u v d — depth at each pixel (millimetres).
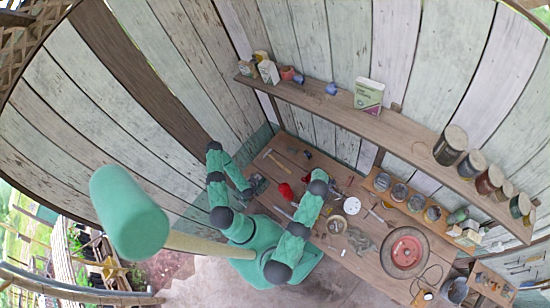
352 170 1480
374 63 648
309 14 658
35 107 436
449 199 833
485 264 800
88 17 482
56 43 410
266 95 1498
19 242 4750
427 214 918
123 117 889
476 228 670
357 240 1173
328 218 1287
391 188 1069
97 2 474
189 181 1502
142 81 886
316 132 1421
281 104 1451
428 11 349
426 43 433
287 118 1572
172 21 832
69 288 861
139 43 766
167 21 812
